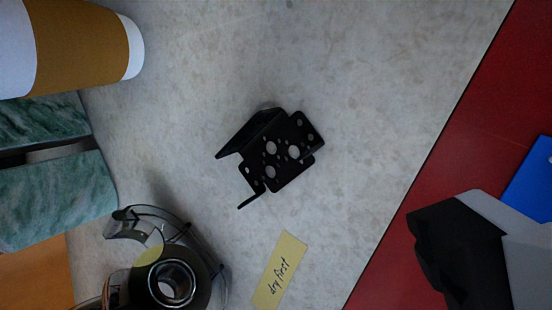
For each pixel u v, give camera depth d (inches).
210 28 7.26
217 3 7.01
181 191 9.11
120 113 9.73
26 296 12.88
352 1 5.56
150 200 9.98
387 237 42.86
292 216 7.30
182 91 8.17
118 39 7.55
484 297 2.01
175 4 7.63
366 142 6.02
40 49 6.00
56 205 9.20
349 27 5.69
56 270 13.76
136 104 9.24
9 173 8.49
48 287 13.61
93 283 13.43
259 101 7.04
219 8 7.01
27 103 9.29
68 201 9.48
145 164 9.68
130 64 8.17
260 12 6.52
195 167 8.58
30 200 8.71
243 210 8.04
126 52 7.82
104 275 12.75
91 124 10.70
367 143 6.01
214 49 7.34
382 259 43.98
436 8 4.96
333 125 6.28
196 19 7.41
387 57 5.48
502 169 34.35
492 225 1.99
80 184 9.89
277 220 7.56
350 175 6.34
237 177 7.89
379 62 5.57
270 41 6.56
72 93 10.44
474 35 4.79
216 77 7.50
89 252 12.96
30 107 9.32
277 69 6.63
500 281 1.98
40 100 9.59
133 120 9.49
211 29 7.25
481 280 1.97
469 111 34.67
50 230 9.06
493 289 1.99
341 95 6.05
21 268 12.48
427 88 5.28
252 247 8.18
